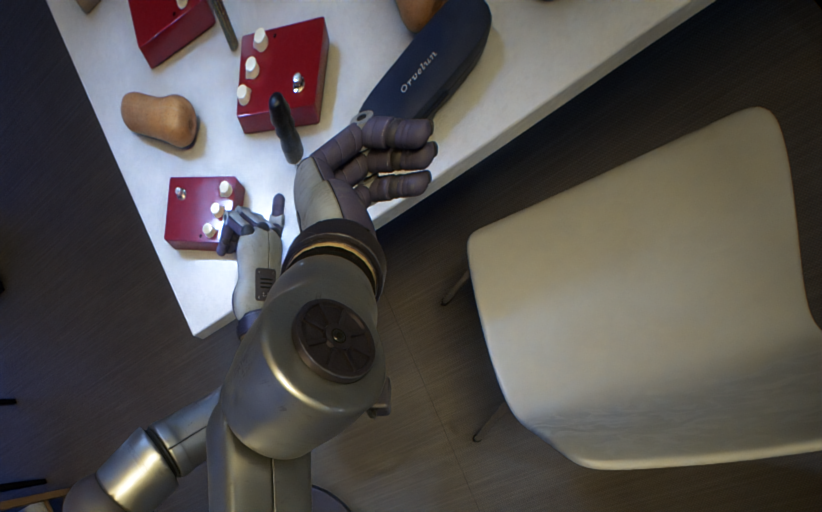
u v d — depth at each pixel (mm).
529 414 755
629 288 725
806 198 948
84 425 1752
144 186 696
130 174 702
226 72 622
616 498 1135
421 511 1320
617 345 739
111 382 1669
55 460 1841
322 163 279
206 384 1521
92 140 1532
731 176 665
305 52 548
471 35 480
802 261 963
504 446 1209
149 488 438
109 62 684
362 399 193
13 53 1591
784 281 660
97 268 1610
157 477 436
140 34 622
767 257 664
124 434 1686
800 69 925
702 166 674
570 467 1160
